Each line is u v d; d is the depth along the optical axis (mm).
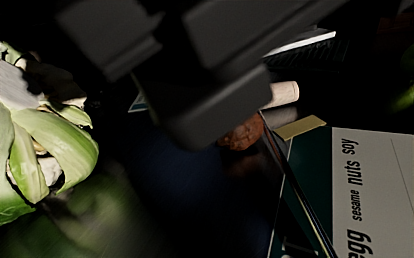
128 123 280
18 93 162
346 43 355
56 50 654
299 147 189
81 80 326
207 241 139
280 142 200
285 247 126
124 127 274
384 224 127
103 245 150
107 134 268
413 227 122
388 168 156
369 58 303
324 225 132
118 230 157
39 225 174
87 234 159
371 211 134
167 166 202
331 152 178
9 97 154
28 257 153
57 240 159
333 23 467
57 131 162
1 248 163
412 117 194
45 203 192
